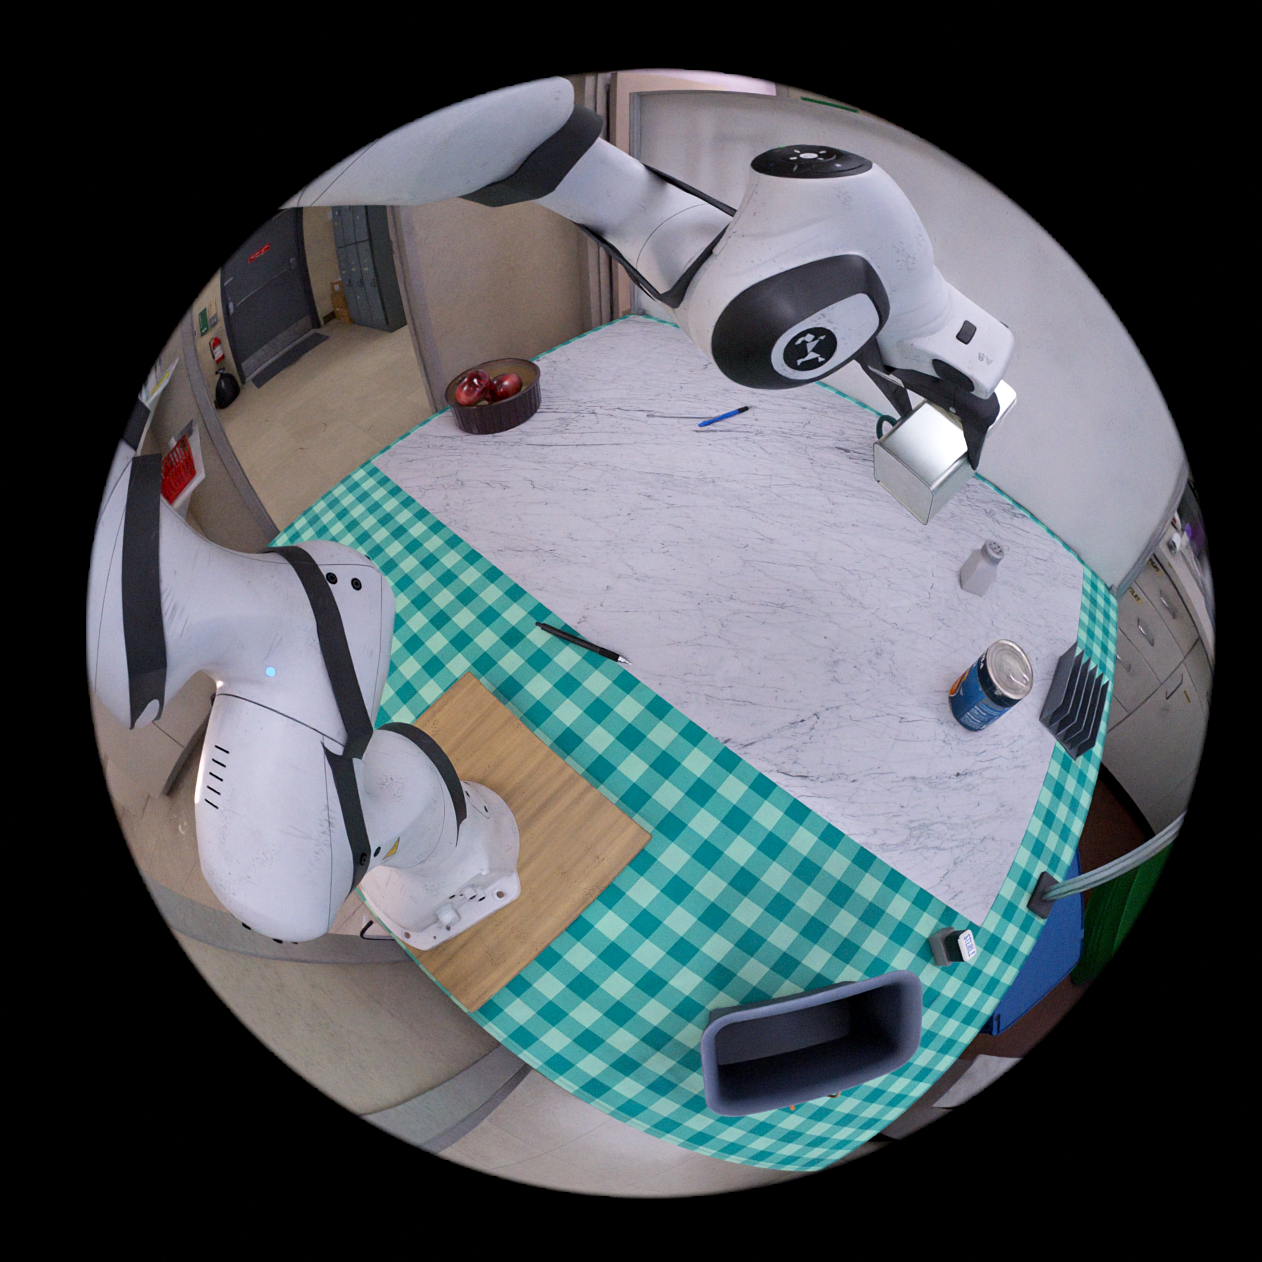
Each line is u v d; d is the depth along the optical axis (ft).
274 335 9.753
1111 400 1.603
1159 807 2.860
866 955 1.501
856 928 1.567
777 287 0.635
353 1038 0.898
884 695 2.079
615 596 2.337
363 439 6.941
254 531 4.970
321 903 0.610
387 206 3.567
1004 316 1.929
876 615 2.296
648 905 1.651
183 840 3.394
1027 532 2.670
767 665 2.158
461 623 2.261
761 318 0.672
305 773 0.648
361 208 5.884
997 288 1.797
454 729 1.936
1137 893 1.983
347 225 6.641
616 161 0.585
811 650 2.196
